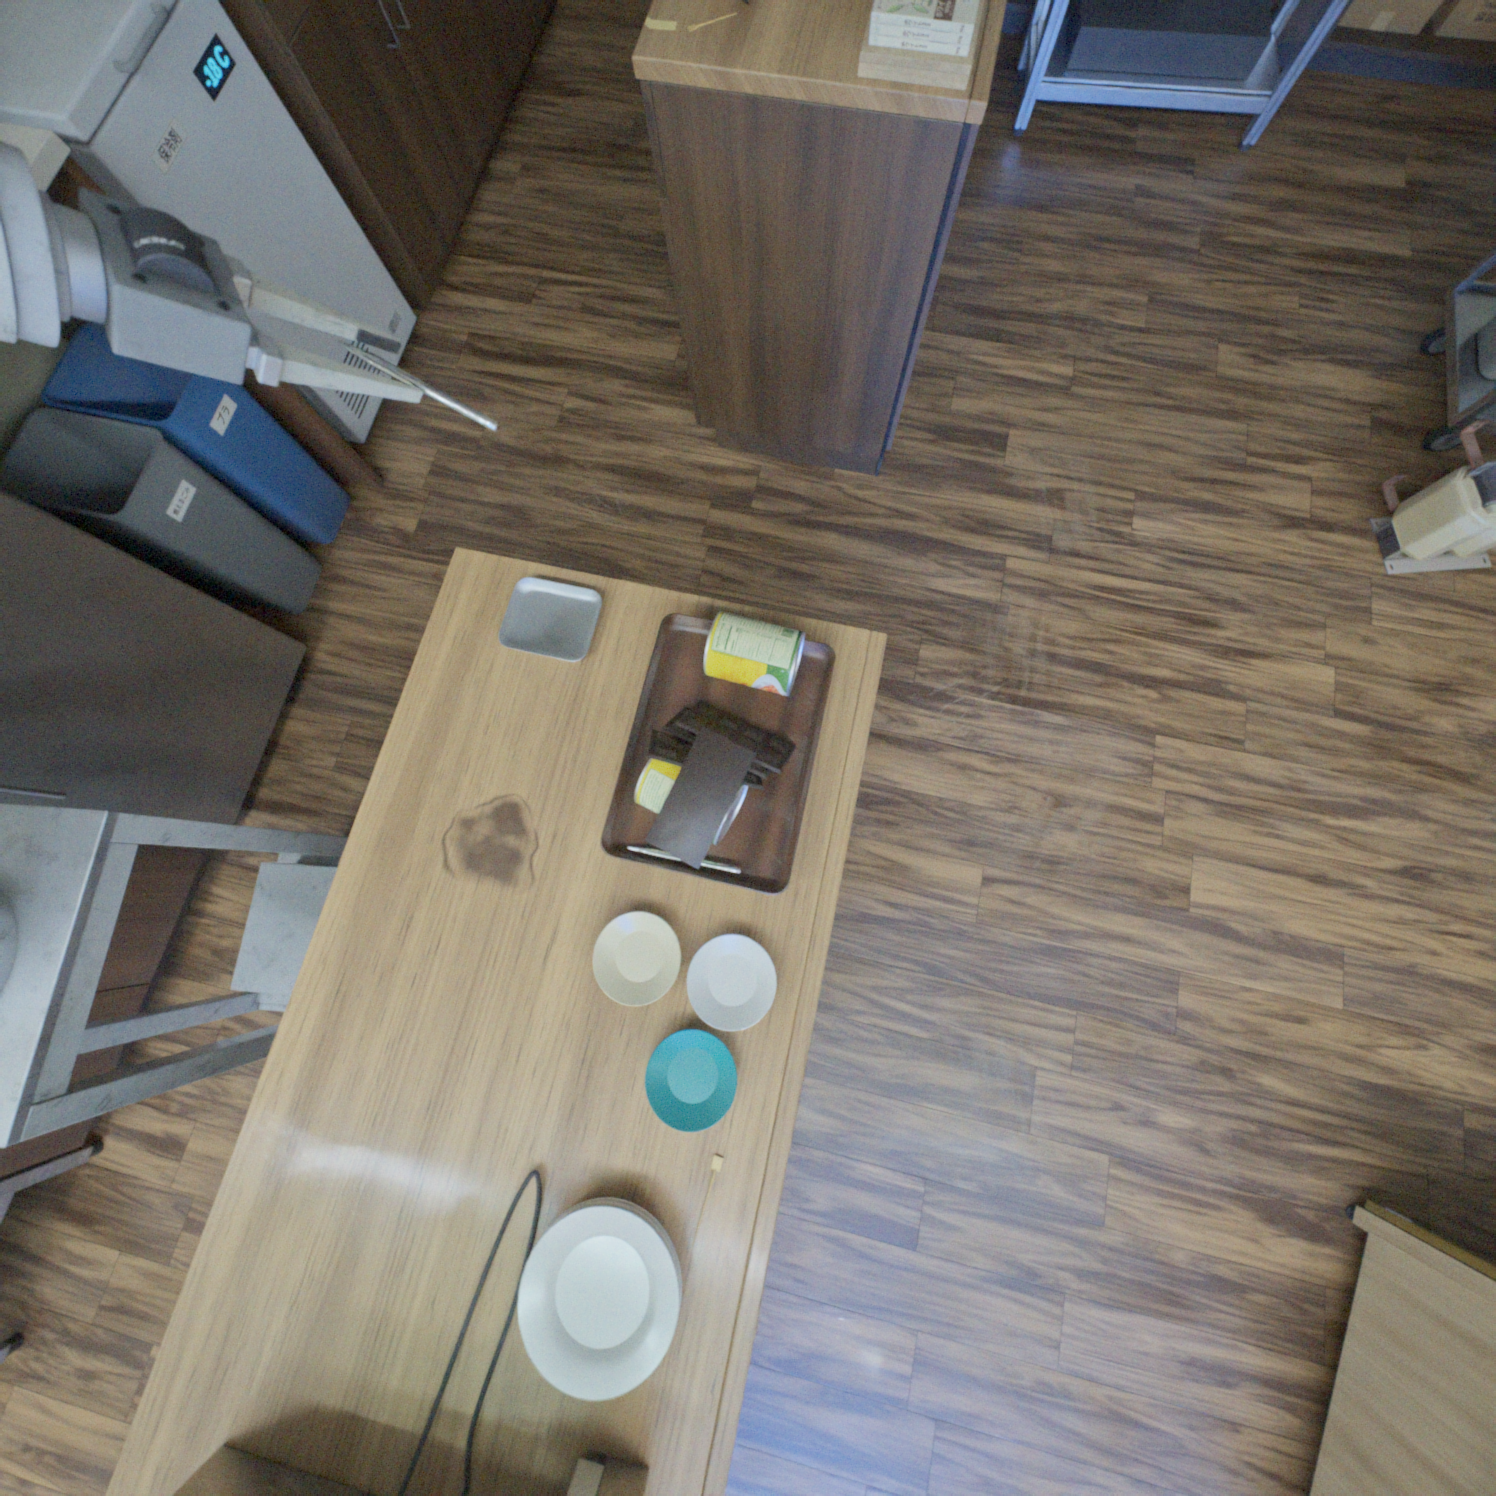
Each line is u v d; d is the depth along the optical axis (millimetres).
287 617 1776
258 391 1520
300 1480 566
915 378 1903
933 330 1943
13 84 1092
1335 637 1673
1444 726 1608
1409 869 1529
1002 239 2018
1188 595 1713
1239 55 1895
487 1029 661
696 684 718
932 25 907
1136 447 1825
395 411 1930
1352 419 1826
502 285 2033
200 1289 613
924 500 1805
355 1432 582
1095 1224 1374
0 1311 1396
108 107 1128
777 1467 1290
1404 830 1551
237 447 1474
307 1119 645
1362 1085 1422
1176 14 1883
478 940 682
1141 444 1827
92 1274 1407
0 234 301
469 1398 586
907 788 1611
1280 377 1867
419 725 742
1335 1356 1307
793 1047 648
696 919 681
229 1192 632
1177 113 2122
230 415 1440
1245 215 2012
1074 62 1962
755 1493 1281
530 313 2003
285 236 1500
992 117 2142
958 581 1742
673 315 1985
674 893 688
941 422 1864
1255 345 1896
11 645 1082
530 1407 583
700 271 1326
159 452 1309
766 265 1279
